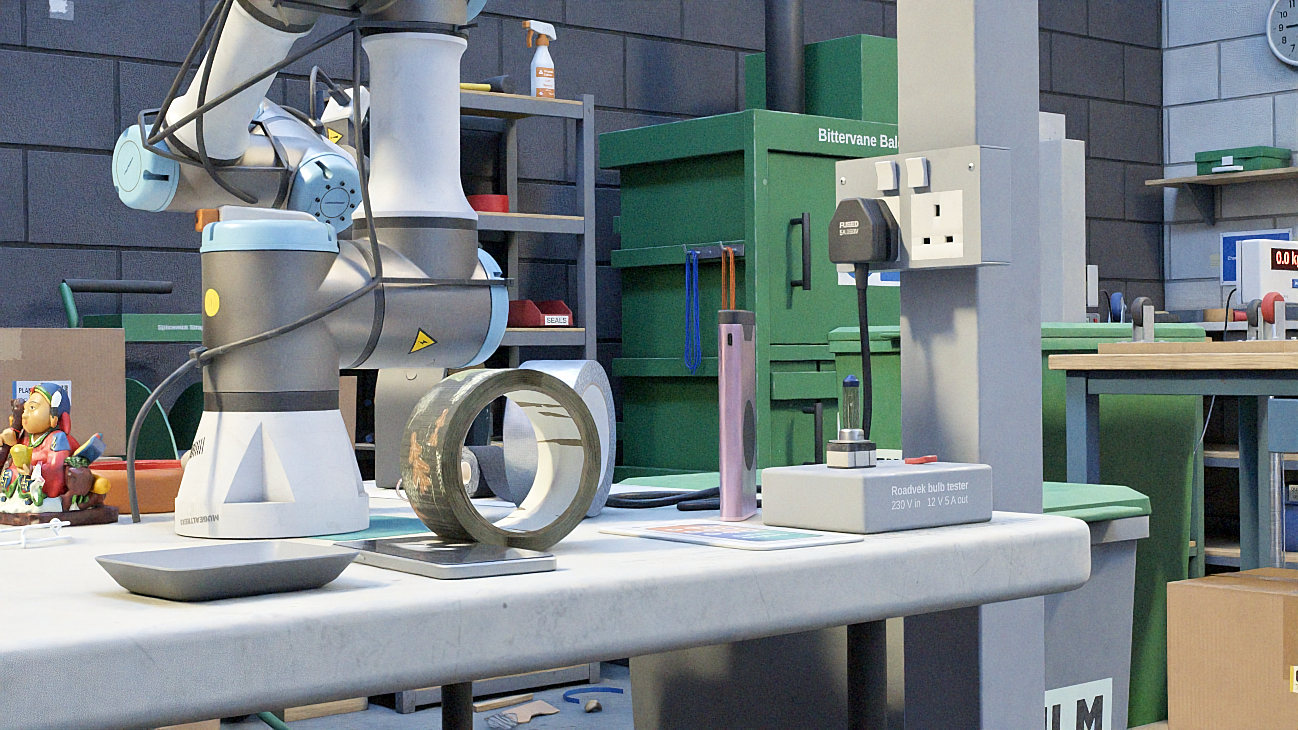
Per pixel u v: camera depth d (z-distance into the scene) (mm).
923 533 1174
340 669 856
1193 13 7068
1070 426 3054
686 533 1160
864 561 1089
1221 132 6983
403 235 1279
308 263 1210
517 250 5080
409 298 1266
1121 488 1739
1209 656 2928
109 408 3733
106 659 782
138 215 4410
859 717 1268
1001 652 1423
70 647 772
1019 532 1189
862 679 1267
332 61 4758
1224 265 6973
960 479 1227
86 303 4324
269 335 1192
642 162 5017
